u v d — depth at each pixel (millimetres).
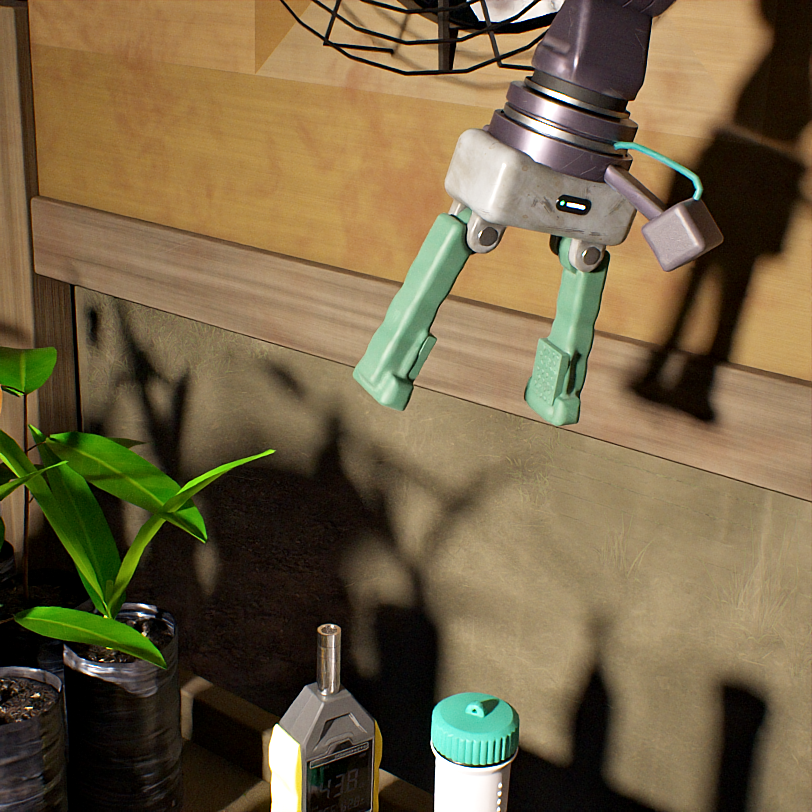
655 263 840
